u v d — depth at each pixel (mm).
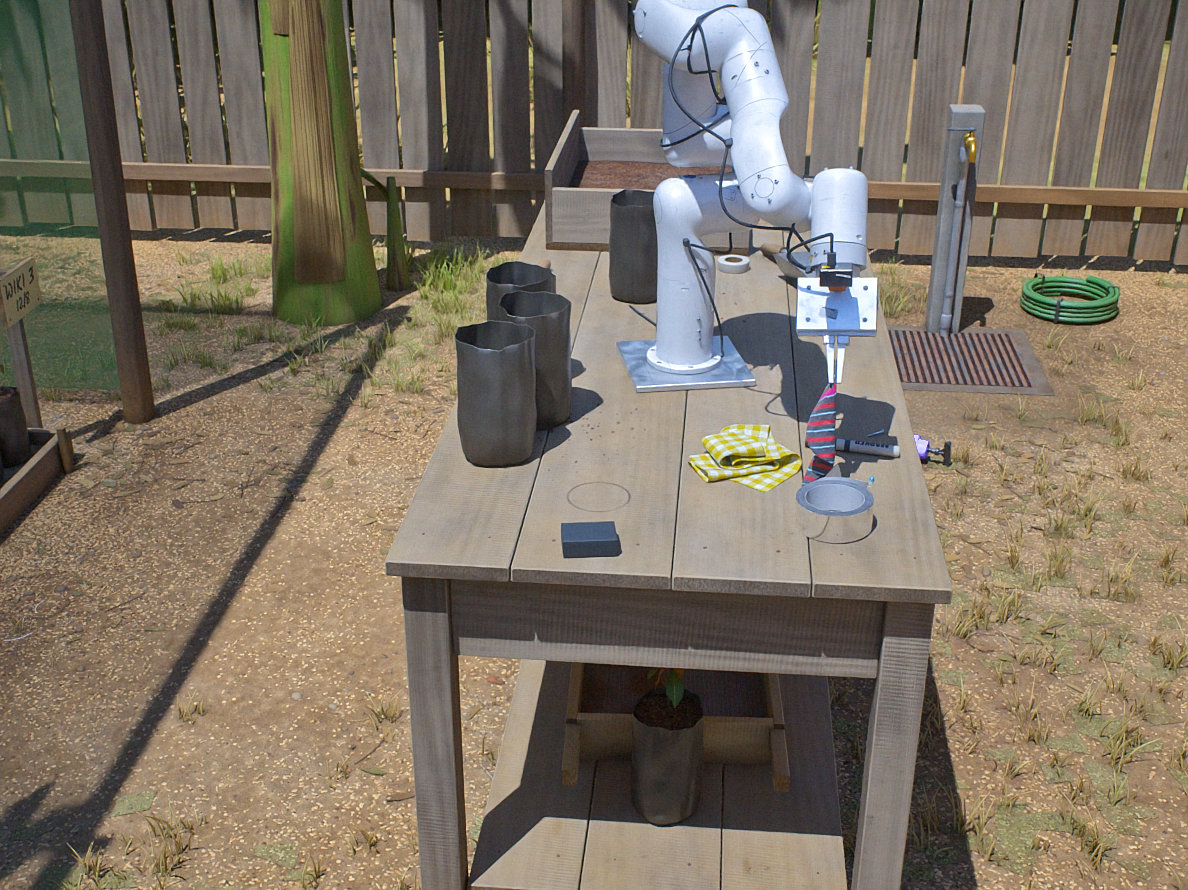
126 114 5352
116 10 5183
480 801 2602
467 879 2137
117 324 3932
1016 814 2572
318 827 2539
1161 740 2768
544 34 5079
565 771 2226
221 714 2836
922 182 5182
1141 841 2510
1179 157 5059
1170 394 4266
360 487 3715
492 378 1980
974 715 2838
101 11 3594
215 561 3373
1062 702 2878
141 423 4067
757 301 2681
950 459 3823
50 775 2666
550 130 5229
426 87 5202
